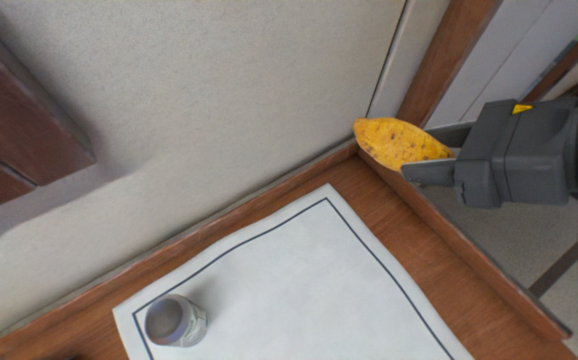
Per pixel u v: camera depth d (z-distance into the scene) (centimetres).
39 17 17.3
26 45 18.0
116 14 19.4
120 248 39.2
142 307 41.5
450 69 44.6
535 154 20.5
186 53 24.2
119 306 41.6
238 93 30.7
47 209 27.8
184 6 21.4
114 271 39.9
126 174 30.2
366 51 37.9
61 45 18.9
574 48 99.7
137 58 22.2
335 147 51.8
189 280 43.5
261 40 27.4
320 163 50.3
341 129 50.2
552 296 123.1
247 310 41.2
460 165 23.6
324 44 32.6
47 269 34.1
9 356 38.5
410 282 43.1
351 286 42.9
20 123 17.8
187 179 36.5
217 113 31.1
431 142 30.0
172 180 35.0
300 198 51.1
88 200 29.8
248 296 42.3
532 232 138.9
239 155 39.0
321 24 30.2
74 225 31.3
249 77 30.0
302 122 41.7
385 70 44.7
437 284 43.0
